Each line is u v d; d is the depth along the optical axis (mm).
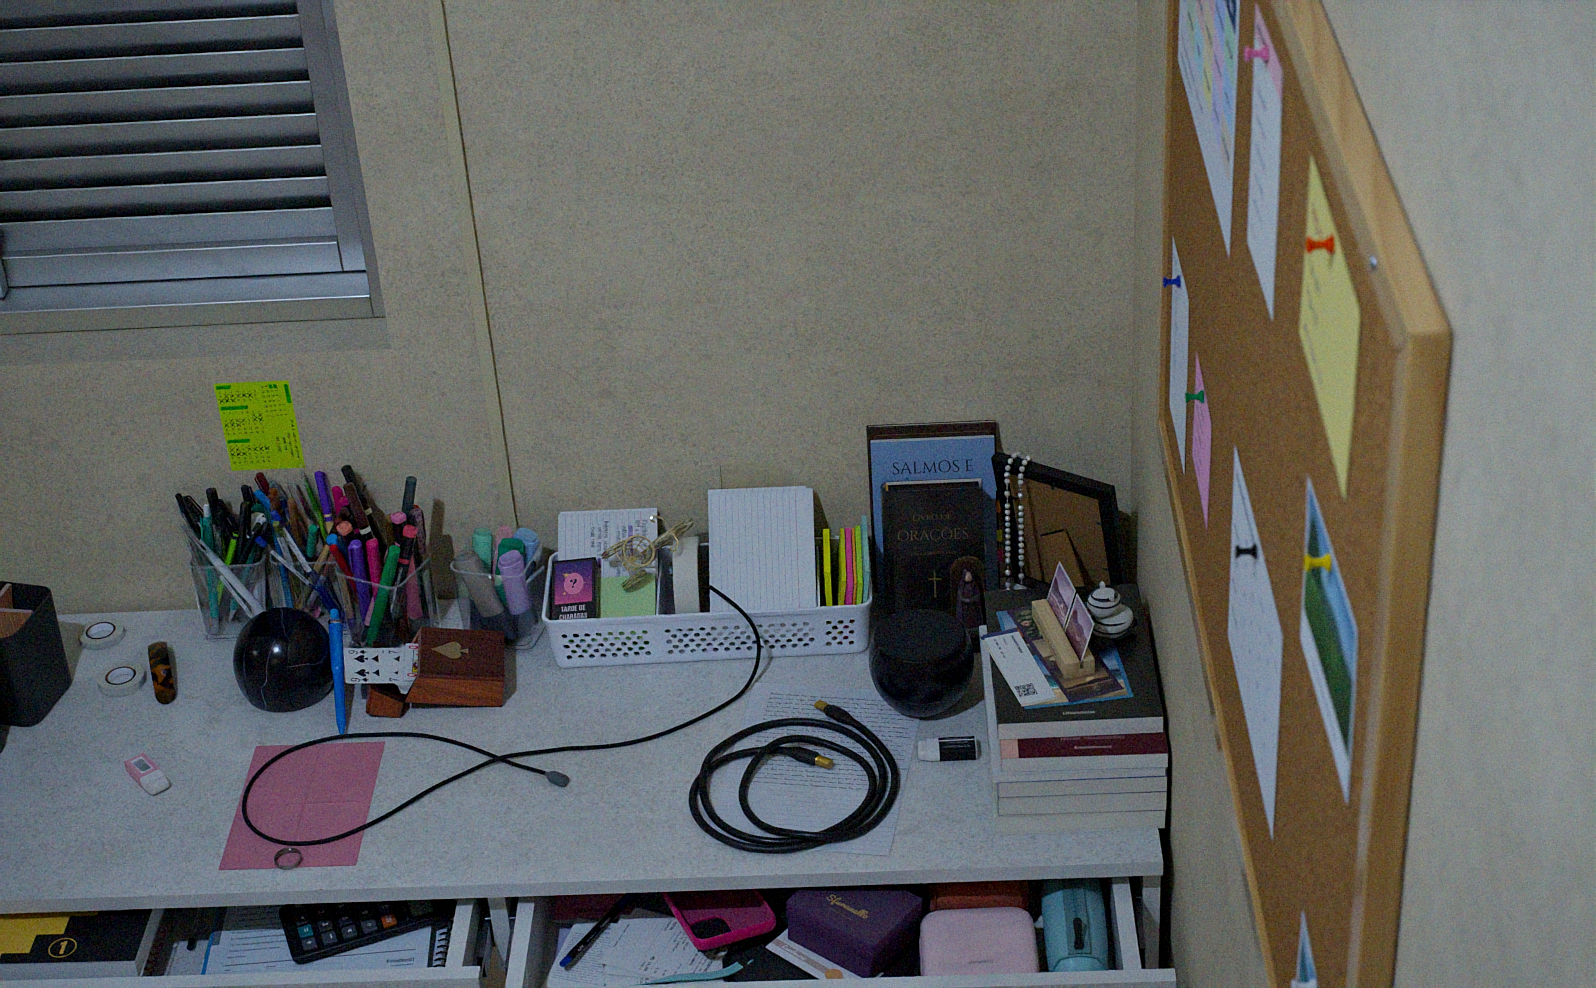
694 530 2621
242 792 2417
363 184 2482
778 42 2325
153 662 2560
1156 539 2325
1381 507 1124
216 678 2573
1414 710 1126
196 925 2403
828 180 2400
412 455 2578
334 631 2526
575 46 2332
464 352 2511
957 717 2445
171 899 2306
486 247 2447
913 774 2378
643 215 2424
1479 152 966
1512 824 957
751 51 2331
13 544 2649
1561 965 891
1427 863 1123
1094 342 2490
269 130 2515
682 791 2379
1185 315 1876
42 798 2430
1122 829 2296
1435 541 1078
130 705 2544
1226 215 1615
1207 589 1812
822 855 2292
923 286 2460
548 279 2464
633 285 2466
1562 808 881
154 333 2568
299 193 2553
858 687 2494
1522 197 902
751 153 2387
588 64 2341
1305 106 1289
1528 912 937
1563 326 853
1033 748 2267
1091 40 2318
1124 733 2275
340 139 2511
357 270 2591
